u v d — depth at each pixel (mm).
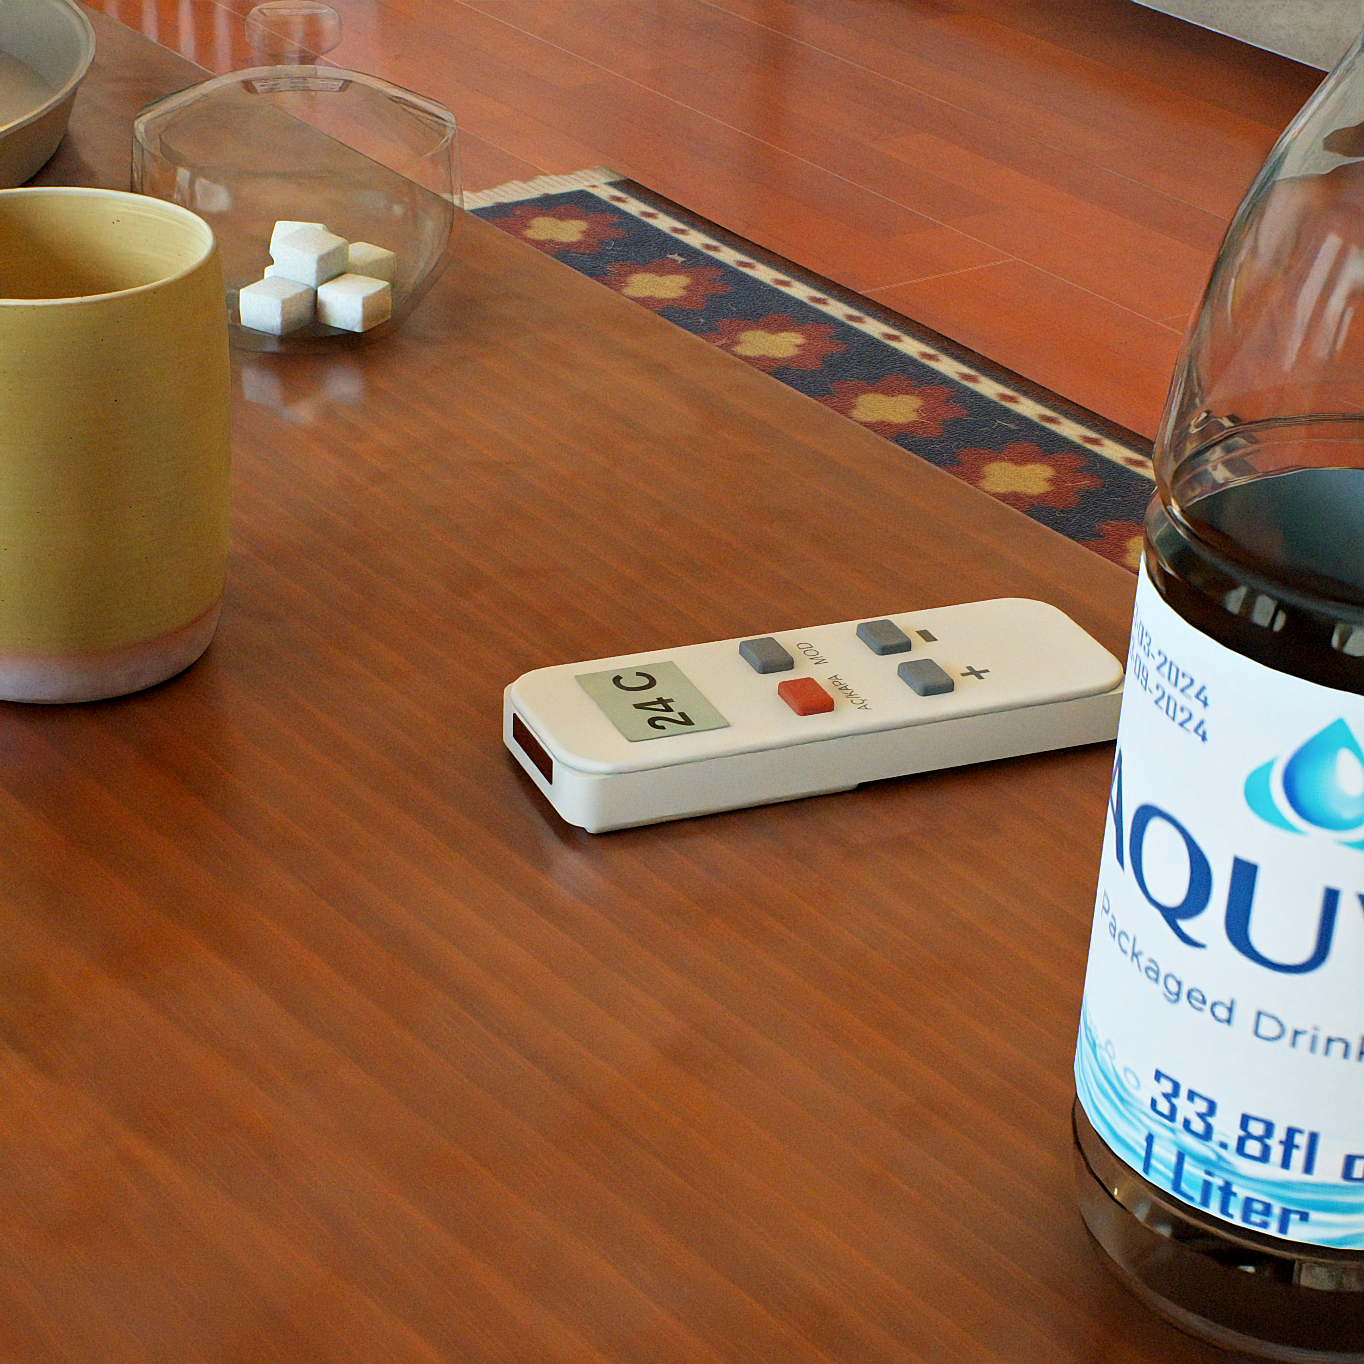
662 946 697
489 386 971
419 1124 637
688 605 844
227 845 729
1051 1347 582
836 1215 615
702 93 2788
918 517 897
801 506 901
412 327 1011
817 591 854
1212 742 527
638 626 832
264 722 781
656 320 1023
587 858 729
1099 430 2128
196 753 766
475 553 868
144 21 2927
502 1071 654
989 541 885
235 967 685
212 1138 631
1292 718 514
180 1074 649
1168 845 542
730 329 2277
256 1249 600
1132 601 854
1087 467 2074
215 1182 618
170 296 748
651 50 2896
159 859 723
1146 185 2608
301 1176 621
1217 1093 548
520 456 926
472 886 717
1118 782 559
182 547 774
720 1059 660
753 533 885
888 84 2827
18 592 762
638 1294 592
